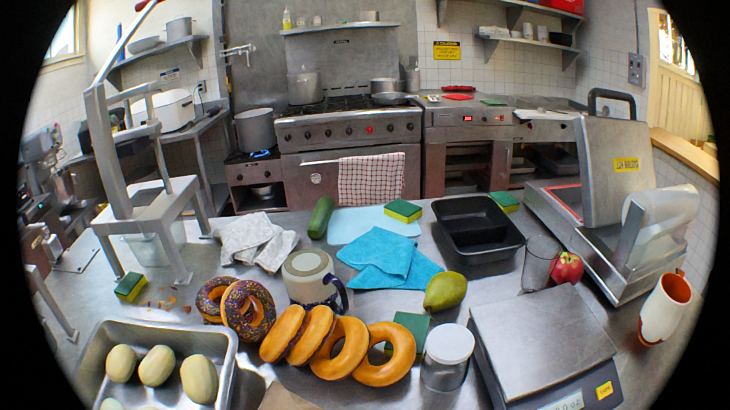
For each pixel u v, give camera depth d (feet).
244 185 8.492
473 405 1.158
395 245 2.223
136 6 1.867
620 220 1.731
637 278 1.349
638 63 5.427
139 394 1.101
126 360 1.160
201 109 8.296
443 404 1.190
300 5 7.437
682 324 1.105
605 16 6.307
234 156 7.696
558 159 9.506
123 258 2.219
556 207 2.176
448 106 6.510
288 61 7.942
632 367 1.045
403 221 2.557
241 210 8.108
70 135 6.549
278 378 1.357
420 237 2.399
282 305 1.830
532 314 1.361
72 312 1.515
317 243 2.404
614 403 0.860
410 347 1.314
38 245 3.527
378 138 6.752
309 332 1.309
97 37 6.554
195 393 1.084
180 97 6.625
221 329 1.378
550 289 1.489
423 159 7.121
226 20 7.334
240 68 8.041
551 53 8.466
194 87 8.094
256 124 7.481
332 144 6.614
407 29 8.006
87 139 6.158
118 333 1.350
